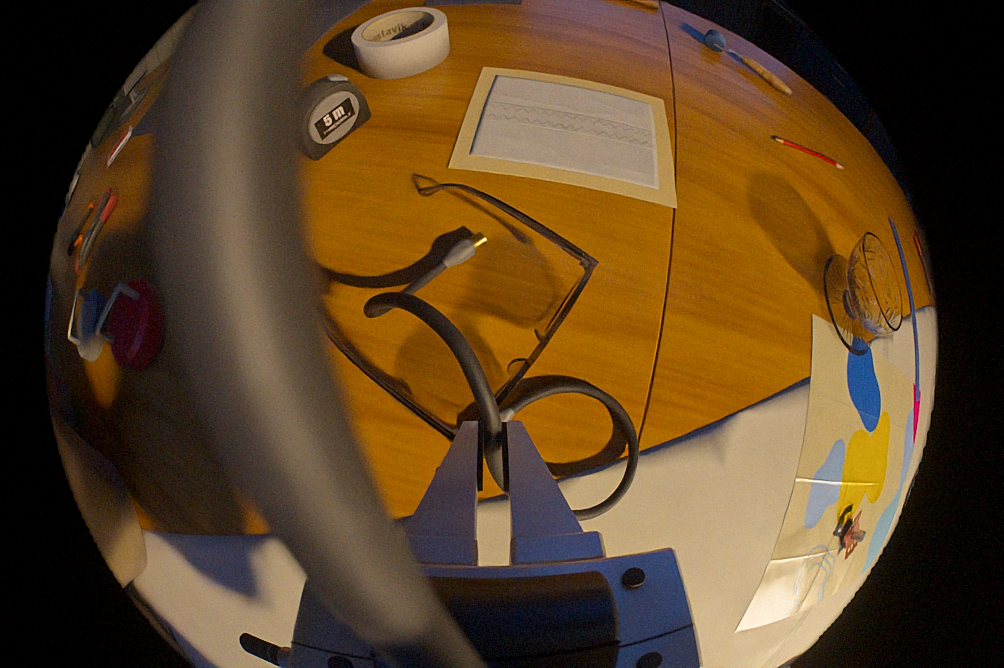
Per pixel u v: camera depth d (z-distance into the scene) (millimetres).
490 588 71
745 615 204
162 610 190
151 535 225
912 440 217
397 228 297
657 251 289
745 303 277
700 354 267
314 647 60
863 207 313
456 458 144
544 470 138
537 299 280
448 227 296
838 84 814
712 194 304
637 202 300
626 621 70
